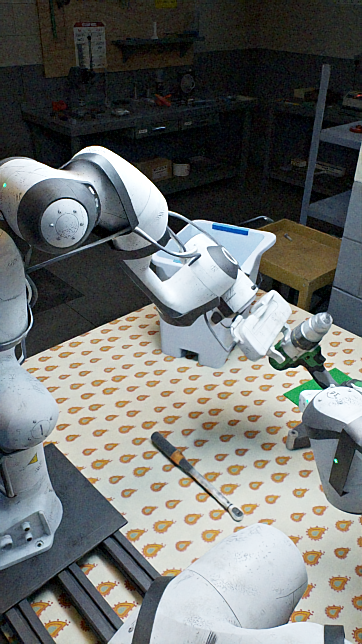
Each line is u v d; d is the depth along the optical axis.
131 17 4.428
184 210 4.851
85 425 1.345
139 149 5.084
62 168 0.795
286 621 0.574
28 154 4.354
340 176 5.053
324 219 2.368
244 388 1.480
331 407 0.686
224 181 5.598
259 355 1.055
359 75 4.805
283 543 0.593
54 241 0.697
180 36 4.673
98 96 4.520
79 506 1.081
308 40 5.064
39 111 4.132
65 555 0.988
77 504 1.085
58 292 3.509
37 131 4.208
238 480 1.204
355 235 1.813
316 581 1.002
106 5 4.240
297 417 1.384
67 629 0.919
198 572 0.561
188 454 1.268
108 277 3.713
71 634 0.912
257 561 0.566
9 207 0.710
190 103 4.389
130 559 0.997
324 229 4.529
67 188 0.689
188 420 1.367
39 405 0.796
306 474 1.222
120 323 1.753
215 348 1.508
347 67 4.864
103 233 0.841
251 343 1.053
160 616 0.516
